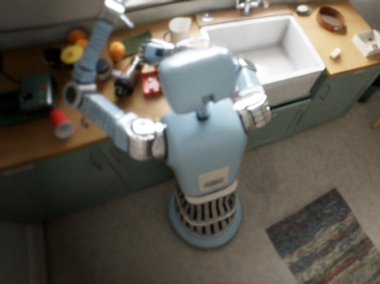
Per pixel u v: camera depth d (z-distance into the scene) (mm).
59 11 952
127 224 1489
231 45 1635
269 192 1995
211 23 1439
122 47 1060
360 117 2689
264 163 2102
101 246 1348
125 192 1488
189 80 595
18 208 996
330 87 1684
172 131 704
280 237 1839
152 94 1108
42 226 1267
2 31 887
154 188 1691
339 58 1660
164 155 726
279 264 1735
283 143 2251
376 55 1810
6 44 908
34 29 928
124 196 1572
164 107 1109
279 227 1875
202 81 618
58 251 1242
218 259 1612
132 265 1370
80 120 920
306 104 1798
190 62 592
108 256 1337
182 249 1557
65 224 1322
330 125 2512
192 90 608
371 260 1960
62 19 987
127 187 1446
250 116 862
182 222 1296
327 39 1715
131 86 1010
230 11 1538
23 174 833
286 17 1692
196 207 1029
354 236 2028
